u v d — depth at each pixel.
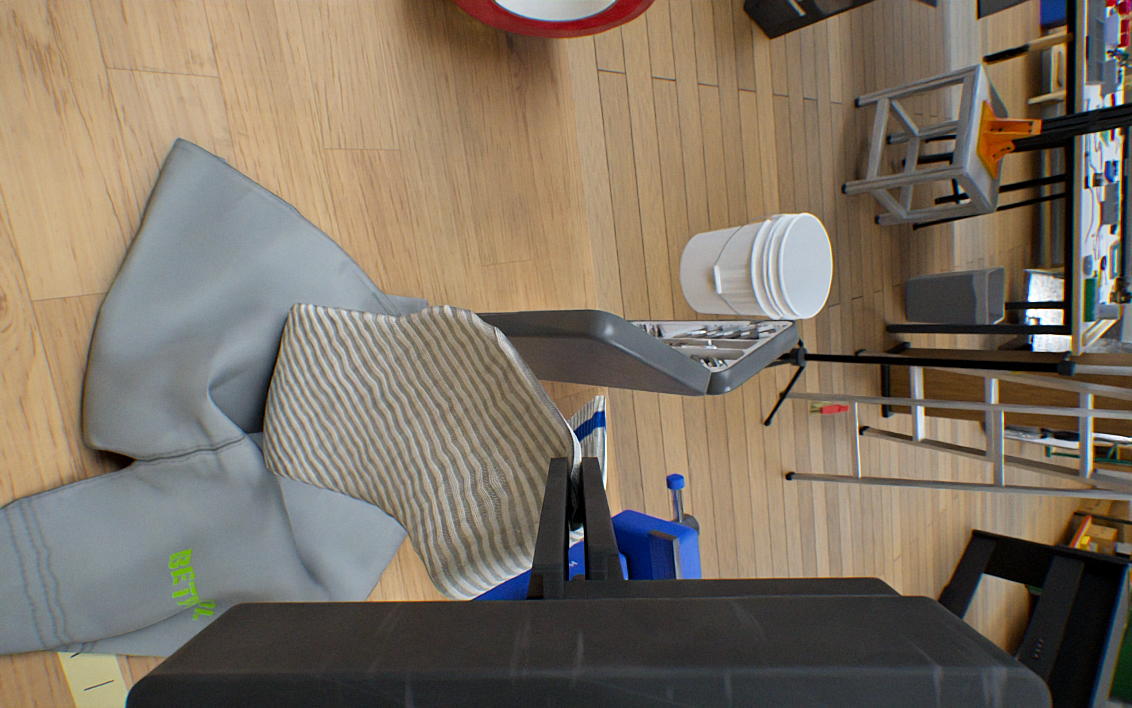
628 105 1.779
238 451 0.272
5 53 0.247
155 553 0.274
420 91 0.366
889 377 3.008
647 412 1.894
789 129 2.367
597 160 1.708
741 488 2.258
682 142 1.947
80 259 0.265
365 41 0.343
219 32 0.296
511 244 0.415
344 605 0.084
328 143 0.332
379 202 0.352
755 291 1.769
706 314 2.070
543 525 0.111
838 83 2.611
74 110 0.262
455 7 0.379
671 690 0.066
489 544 0.190
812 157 2.493
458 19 0.381
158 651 0.286
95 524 0.268
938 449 2.542
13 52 0.248
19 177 0.251
